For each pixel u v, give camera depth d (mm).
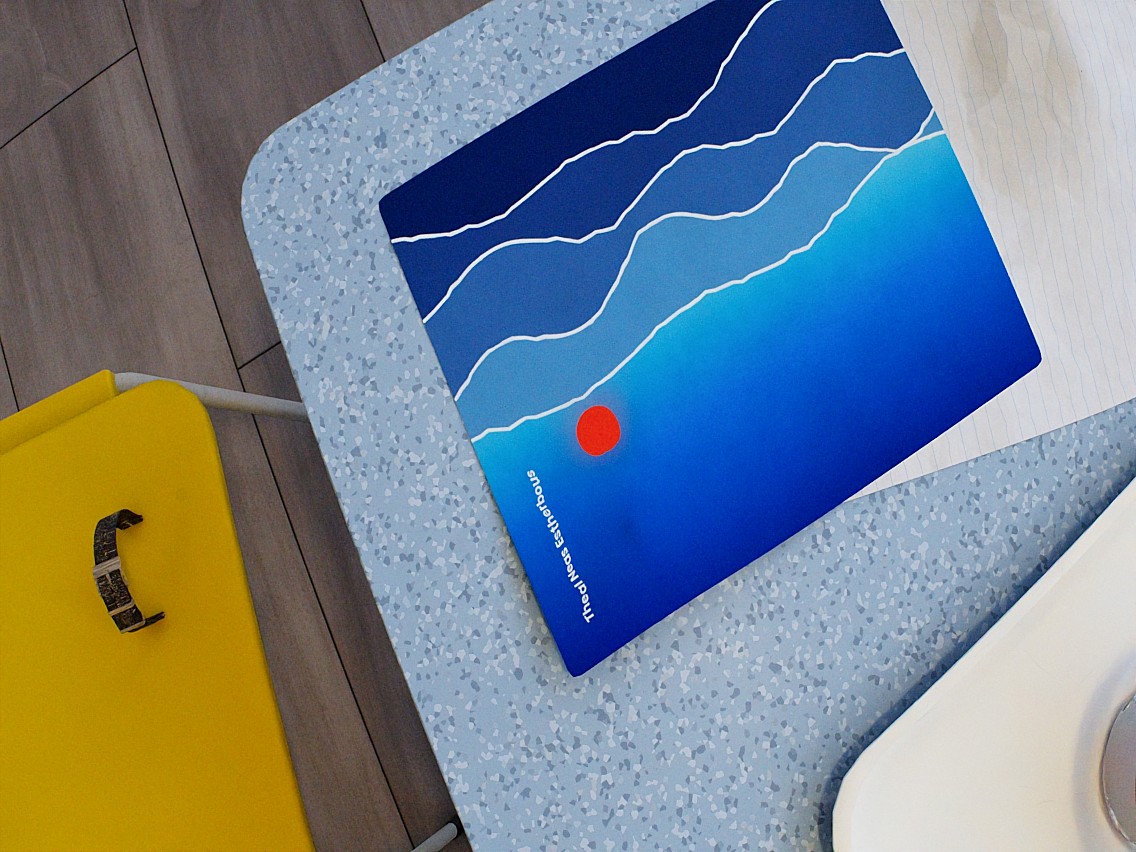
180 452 786
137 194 1289
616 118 522
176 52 1310
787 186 518
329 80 1305
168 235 1284
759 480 500
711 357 509
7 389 1263
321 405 508
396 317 512
